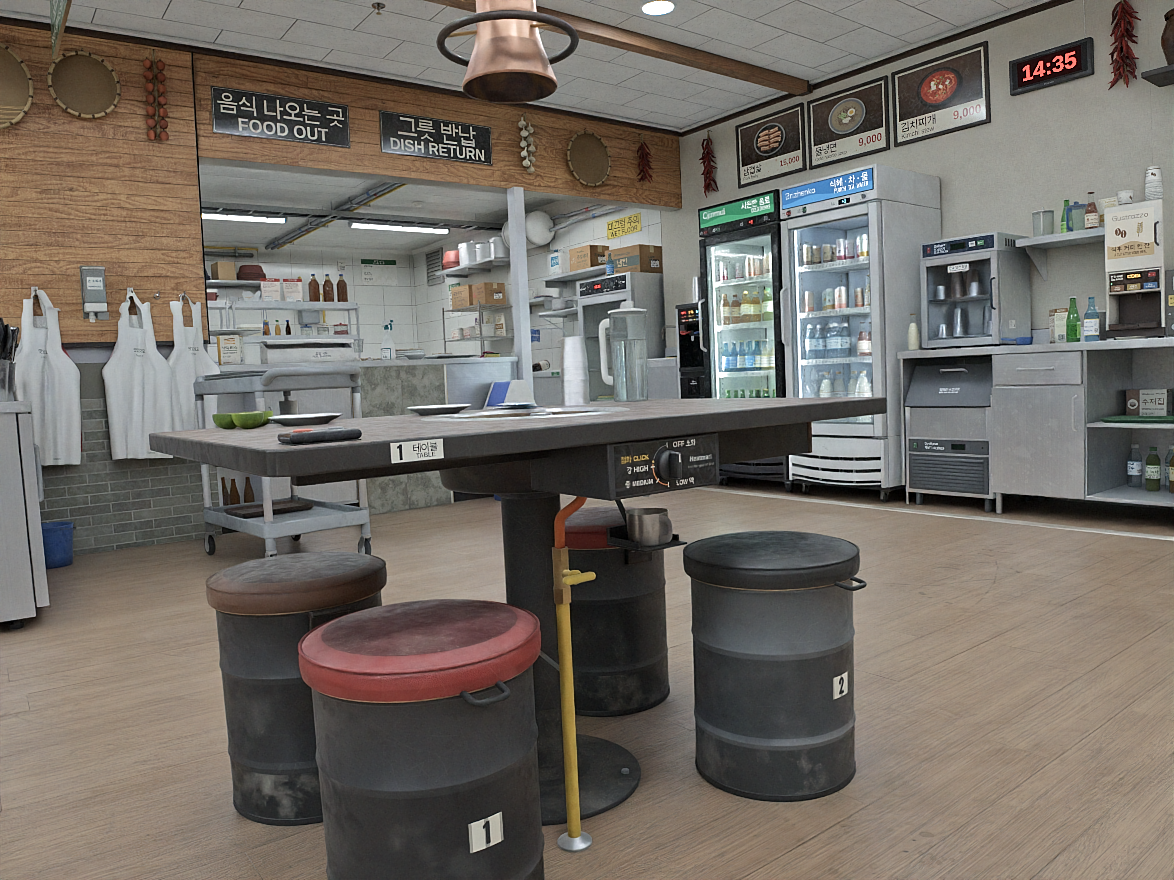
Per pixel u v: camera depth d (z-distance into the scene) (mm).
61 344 4132
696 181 6550
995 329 4337
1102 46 4159
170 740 1892
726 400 1849
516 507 1565
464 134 5502
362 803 1061
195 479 4587
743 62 5157
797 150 5744
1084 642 2256
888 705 1919
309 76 4887
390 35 4514
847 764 1559
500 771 1093
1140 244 3668
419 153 5315
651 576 1968
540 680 1585
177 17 4114
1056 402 3925
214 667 2402
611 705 1939
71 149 4132
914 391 4582
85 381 4244
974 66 4699
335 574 1530
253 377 3458
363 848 1068
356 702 1046
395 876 1057
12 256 3999
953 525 3997
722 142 6299
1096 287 4301
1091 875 1225
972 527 3923
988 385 4257
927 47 4907
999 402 4149
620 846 1392
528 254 9125
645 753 1740
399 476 5306
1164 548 3284
